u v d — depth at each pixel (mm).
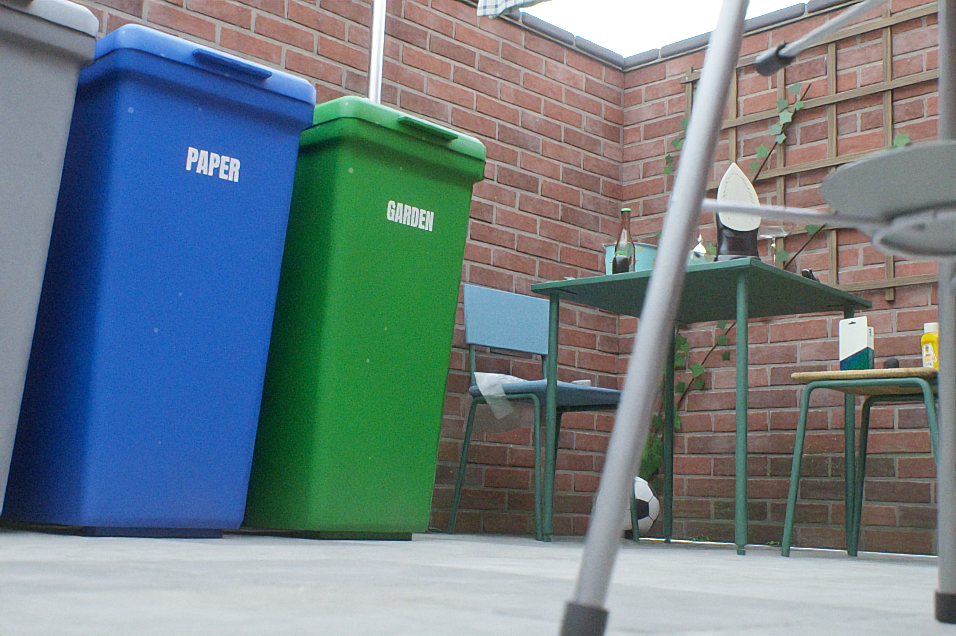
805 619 1089
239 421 2533
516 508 4054
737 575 1872
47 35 2233
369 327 2774
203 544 2195
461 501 3878
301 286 2784
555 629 911
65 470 2376
